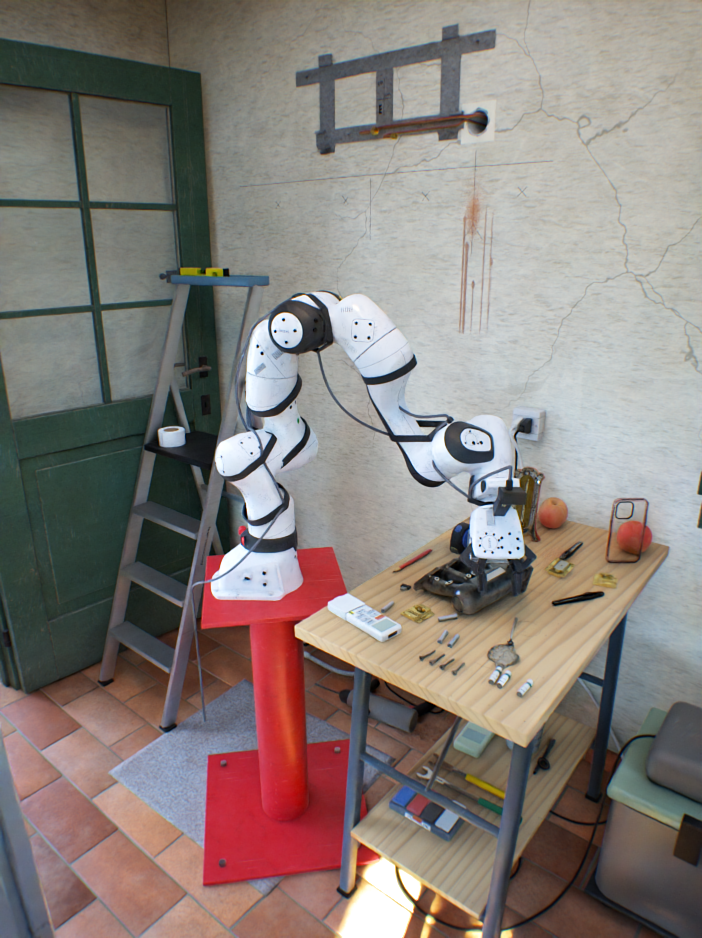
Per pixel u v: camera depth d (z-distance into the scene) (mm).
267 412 1388
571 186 1591
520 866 1646
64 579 2296
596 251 1595
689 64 1363
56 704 2251
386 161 1902
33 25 1969
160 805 1835
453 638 1237
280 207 2206
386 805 1564
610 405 1673
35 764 1979
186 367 2469
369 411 2191
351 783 1487
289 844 1699
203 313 2443
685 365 1533
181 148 2224
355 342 1243
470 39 1646
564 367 1725
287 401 1391
